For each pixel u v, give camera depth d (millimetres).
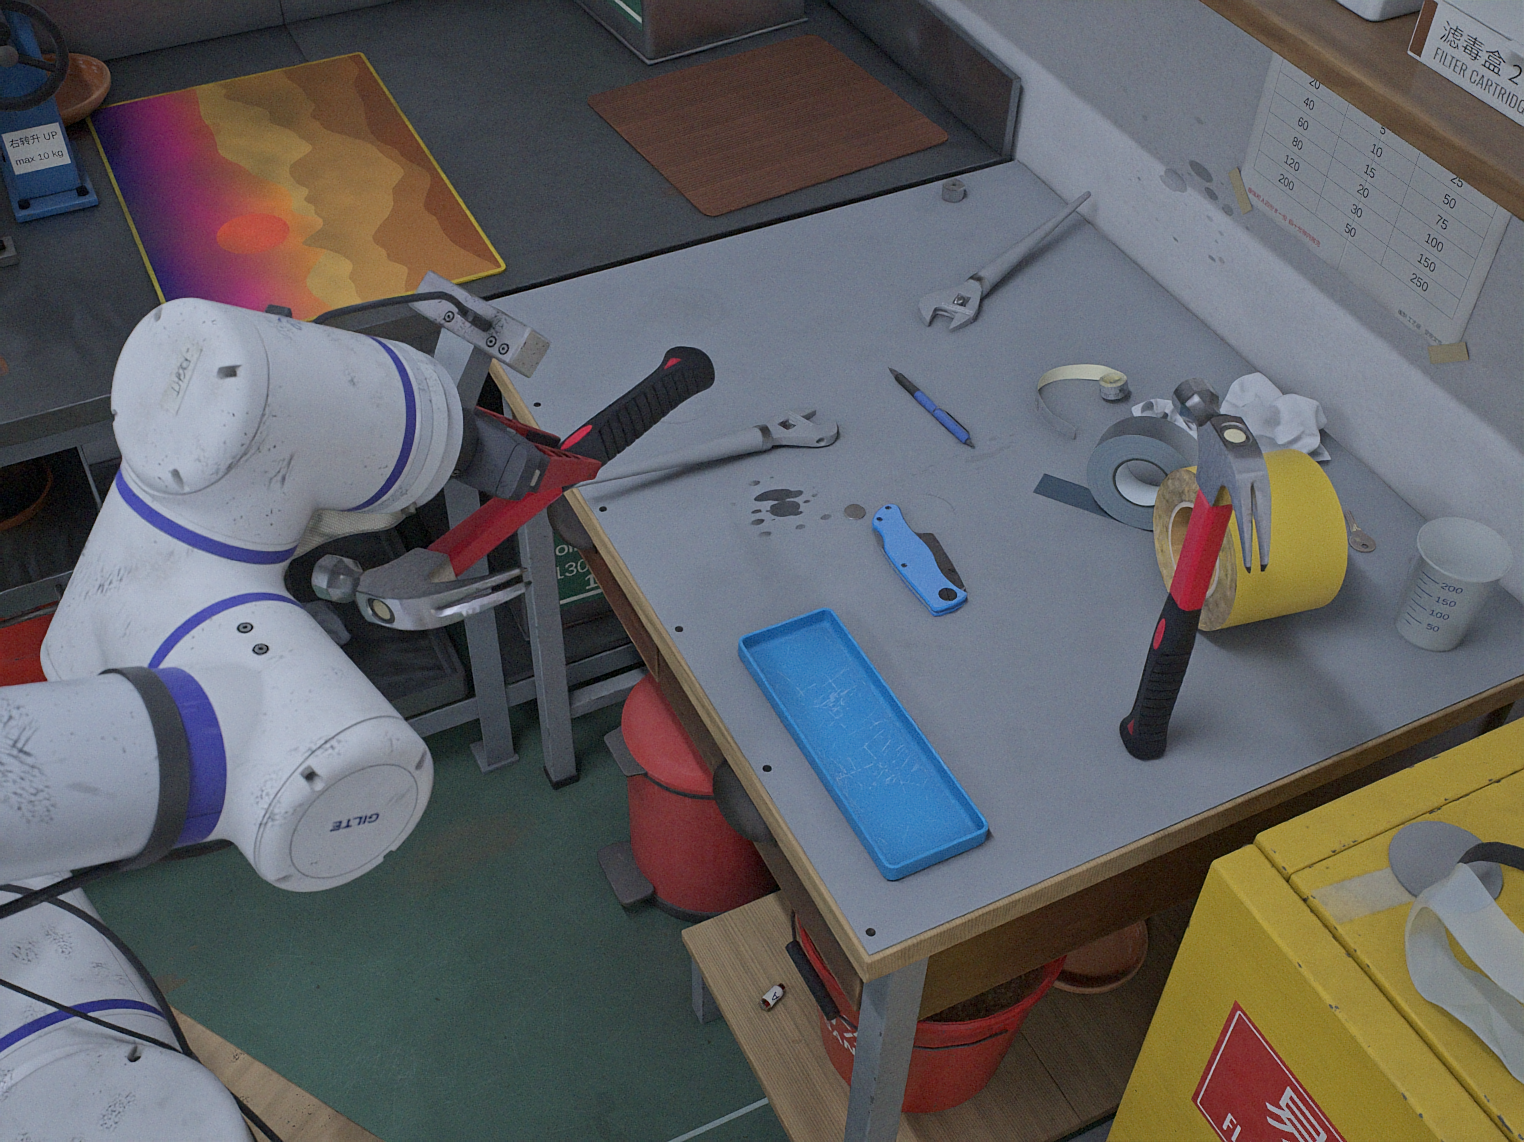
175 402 810
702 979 1954
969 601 1430
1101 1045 1825
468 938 2115
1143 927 1900
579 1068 1989
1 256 1765
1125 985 1878
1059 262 1792
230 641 807
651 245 1809
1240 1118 1211
